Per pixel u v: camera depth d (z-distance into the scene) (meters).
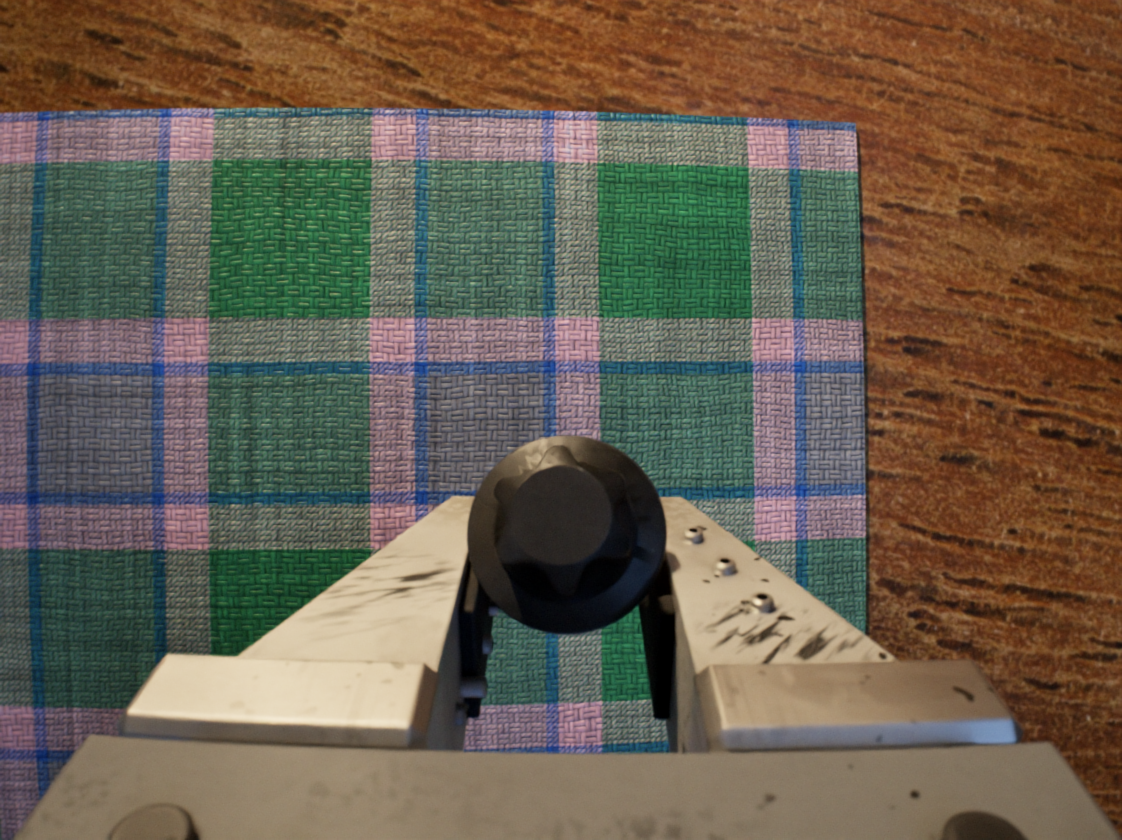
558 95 0.252
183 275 0.239
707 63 0.257
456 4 0.250
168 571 0.237
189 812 0.057
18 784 0.230
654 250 0.252
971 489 0.261
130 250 0.238
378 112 0.246
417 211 0.246
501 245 0.248
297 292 0.242
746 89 0.258
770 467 0.254
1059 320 0.265
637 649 0.248
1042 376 0.264
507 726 0.244
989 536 0.261
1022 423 0.263
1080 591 0.263
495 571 0.106
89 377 0.236
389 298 0.245
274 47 0.245
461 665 0.106
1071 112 0.268
